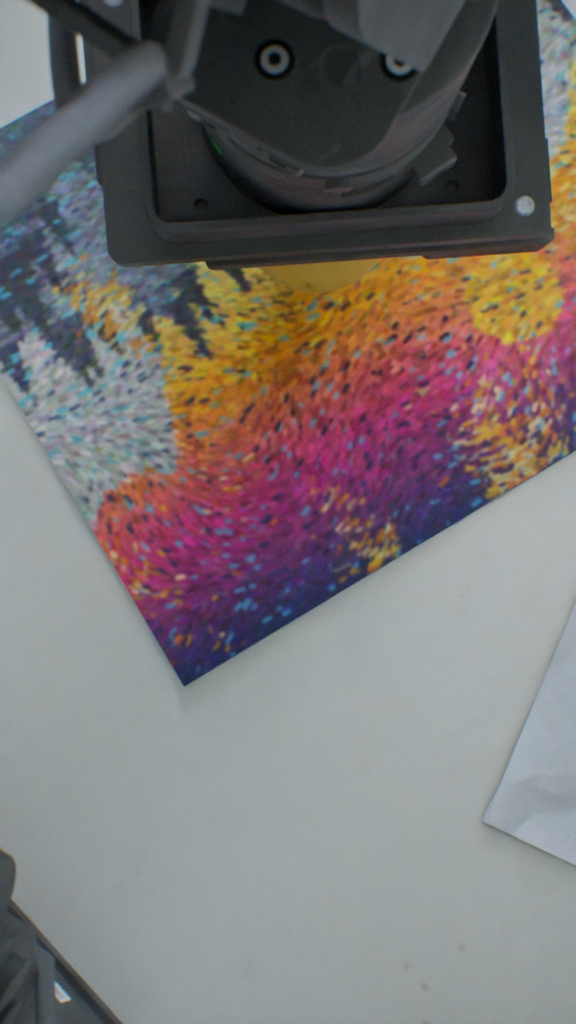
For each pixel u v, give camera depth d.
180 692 0.401
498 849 0.388
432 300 0.424
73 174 0.438
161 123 0.349
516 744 0.395
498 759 0.394
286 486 0.412
